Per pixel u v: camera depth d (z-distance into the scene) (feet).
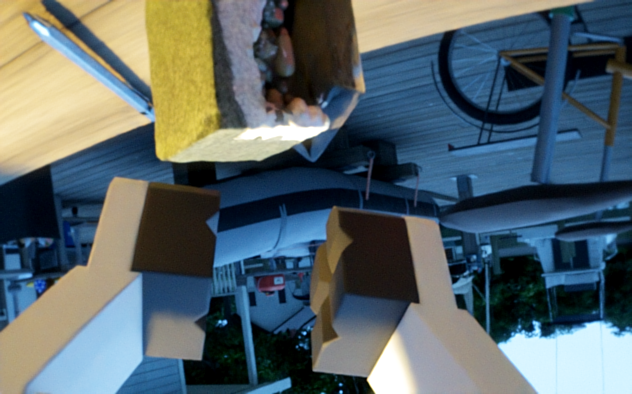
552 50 2.579
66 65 0.779
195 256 0.232
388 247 0.258
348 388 147.158
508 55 6.570
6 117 0.937
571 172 22.167
